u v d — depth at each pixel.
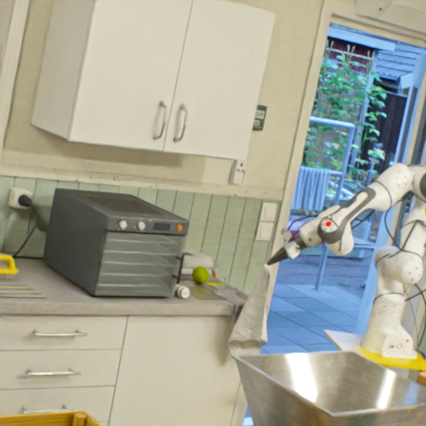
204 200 4.250
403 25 4.529
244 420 4.983
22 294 3.204
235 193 4.329
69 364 3.344
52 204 3.617
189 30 3.583
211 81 3.700
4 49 3.525
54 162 3.774
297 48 4.342
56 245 3.574
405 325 5.340
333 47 15.914
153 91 3.560
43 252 3.844
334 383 2.197
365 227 10.268
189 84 3.645
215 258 4.367
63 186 3.823
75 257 3.455
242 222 4.407
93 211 3.372
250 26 3.741
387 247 3.663
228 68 3.731
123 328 3.442
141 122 3.564
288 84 4.364
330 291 8.444
